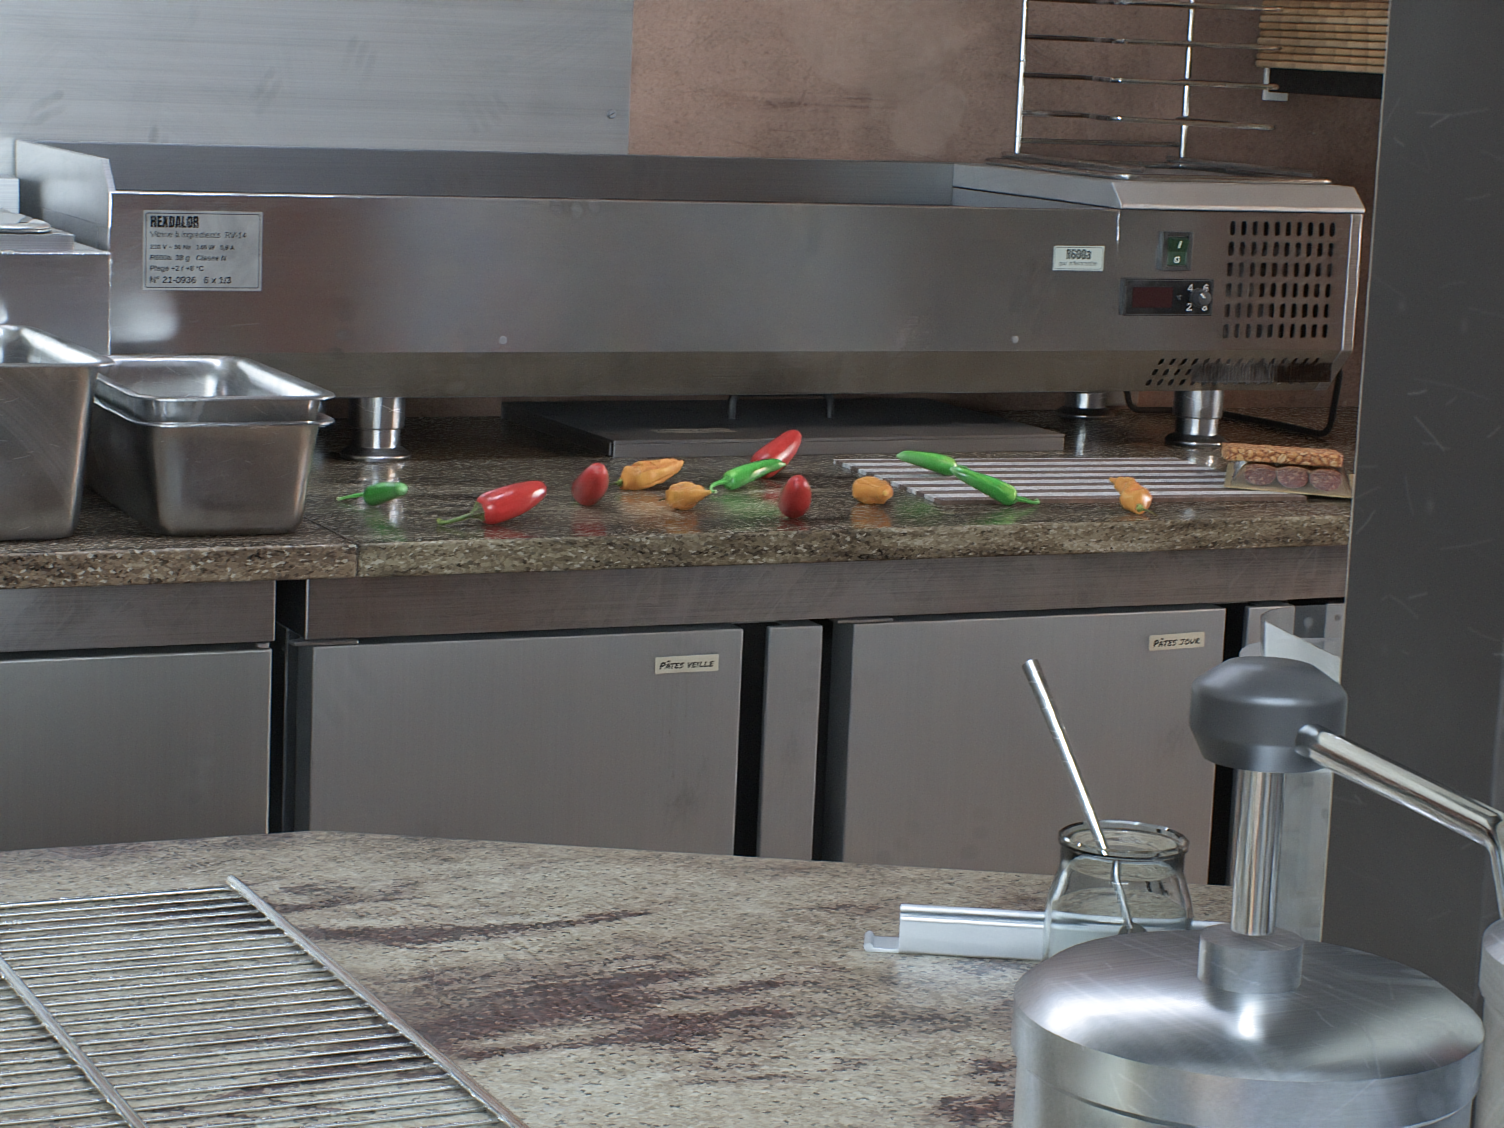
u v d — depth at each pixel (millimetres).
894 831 3066
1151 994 886
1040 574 3091
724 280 3338
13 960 1465
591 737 2919
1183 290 3565
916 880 1673
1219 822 3260
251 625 2772
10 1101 1280
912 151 3852
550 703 2896
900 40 3821
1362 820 1145
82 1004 1407
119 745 2737
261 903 1549
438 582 2837
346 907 1577
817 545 2954
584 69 3661
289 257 3142
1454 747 1096
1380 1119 847
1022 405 3972
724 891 1636
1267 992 887
